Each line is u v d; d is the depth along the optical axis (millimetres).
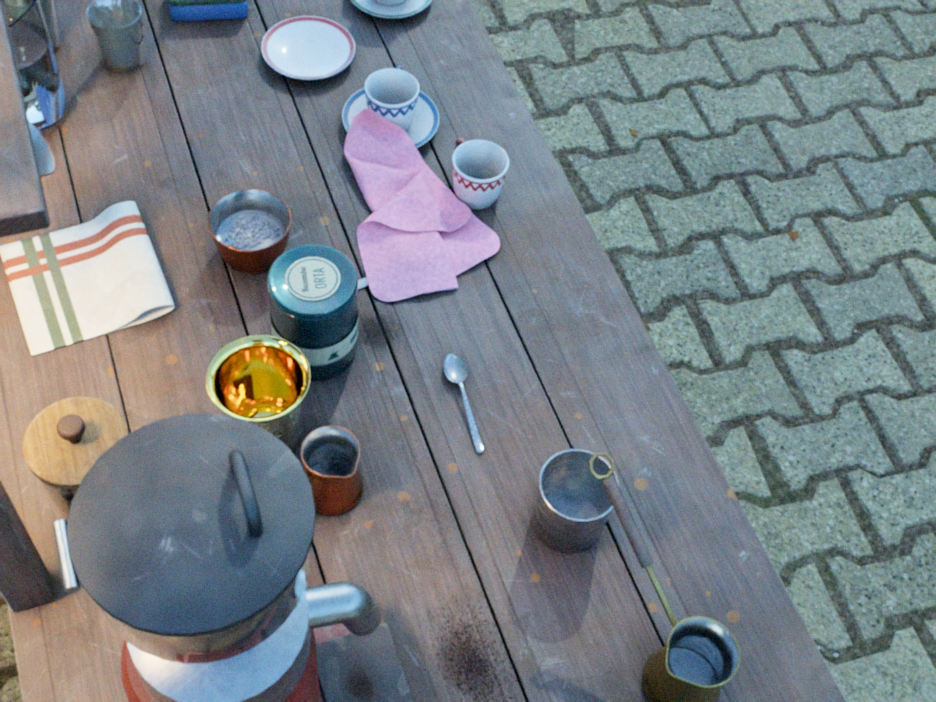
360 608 800
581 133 2494
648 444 1157
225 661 726
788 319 2249
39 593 1000
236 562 618
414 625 1034
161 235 1261
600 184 2414
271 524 632
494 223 1305
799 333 2232
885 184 2472
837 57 2692
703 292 2276
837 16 2779
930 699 1841
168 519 629
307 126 1368
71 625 1012
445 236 1283
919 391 2180
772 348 2211
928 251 2374
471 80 1432
